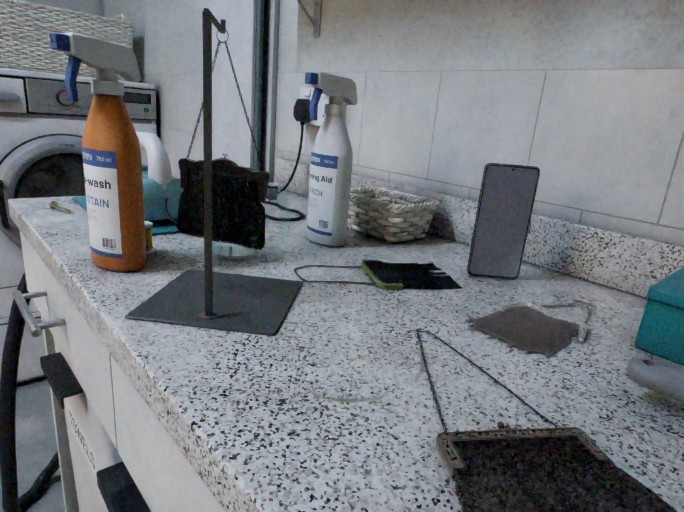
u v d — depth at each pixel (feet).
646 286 2.064
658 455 1.041
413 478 0.910
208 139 1.339
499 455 0.958
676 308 1.463
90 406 2.537
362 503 0.841
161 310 1.524
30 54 5.244
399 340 1.476
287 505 0.823
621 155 2.118
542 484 0.888
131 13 6.296
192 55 5.134
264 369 1.245
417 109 2.941
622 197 2.139
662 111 1.979
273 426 1.024
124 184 1.736
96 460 2.665
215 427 1.005
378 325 1.570
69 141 5.281
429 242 2.721
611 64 2.098
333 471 0.910
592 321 1.766
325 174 2.346
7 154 5.057
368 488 0.876
